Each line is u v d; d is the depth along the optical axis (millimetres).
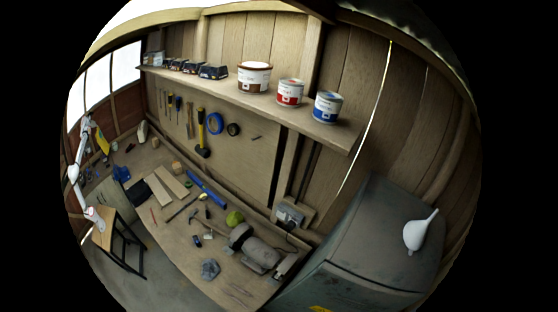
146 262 1439
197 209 1181
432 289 232
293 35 579
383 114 534
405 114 478
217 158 1143
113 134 1523
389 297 254
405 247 354
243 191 1171
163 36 1010
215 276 859
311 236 987
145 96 1706
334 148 436
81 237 839
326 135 449
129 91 1494
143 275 1275
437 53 274
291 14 529
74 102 643
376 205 474
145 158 1492
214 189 1366
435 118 396
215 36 779
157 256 1563
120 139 1607
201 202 1258
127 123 1666
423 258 303
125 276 1102
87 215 716
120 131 1611
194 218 1148
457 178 371
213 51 838
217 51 823
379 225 420
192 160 1542
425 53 284
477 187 205
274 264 837
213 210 1225
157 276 1354
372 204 477
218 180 1404
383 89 493
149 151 1572
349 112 612
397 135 530
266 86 596
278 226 1213
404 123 494
